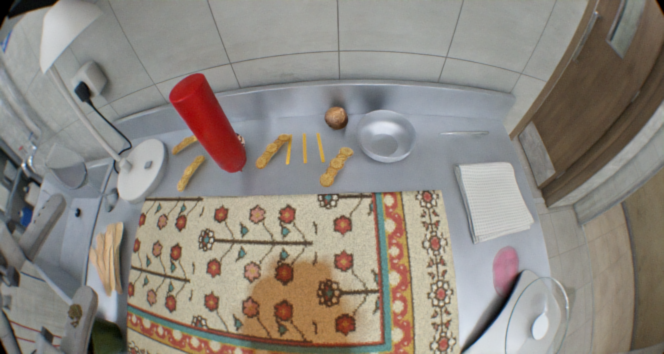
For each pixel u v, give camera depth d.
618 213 1.071
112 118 0.410
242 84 0.402
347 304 0.293
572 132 0.881
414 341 0.262
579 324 0.742
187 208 0.368
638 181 0.470
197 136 0.273
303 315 0.287
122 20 0.204
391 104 0.438
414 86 0.393
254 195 0.385
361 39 0.329
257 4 0.261
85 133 0.427
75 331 0.133
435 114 0.457
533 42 0.267
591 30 0.461
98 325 0.194
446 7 0.258
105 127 0.432
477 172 0.377
